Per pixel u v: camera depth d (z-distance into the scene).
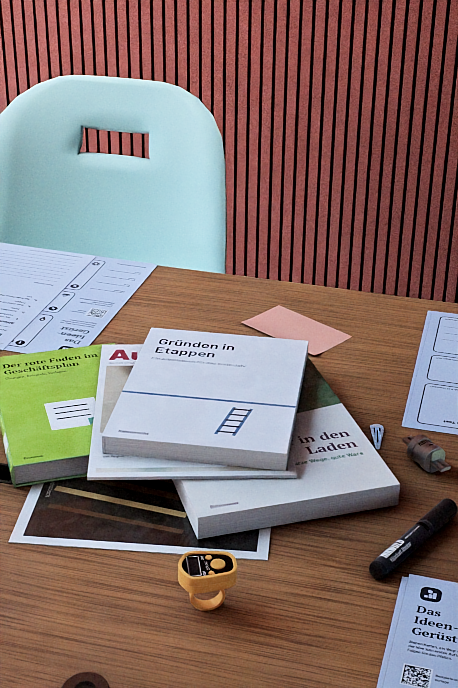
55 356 1.380
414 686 0.956
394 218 2.627
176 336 1.377
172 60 2.593
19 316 1.525
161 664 0.976
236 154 2.665
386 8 2.415
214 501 1.130
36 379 1.332
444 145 2.518
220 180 2.051
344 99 2.529
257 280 1.634
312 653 0.989
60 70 2.681
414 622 1.023
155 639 1.002
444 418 1.319
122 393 1.257
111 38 2.607
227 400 1.248
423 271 2.676
